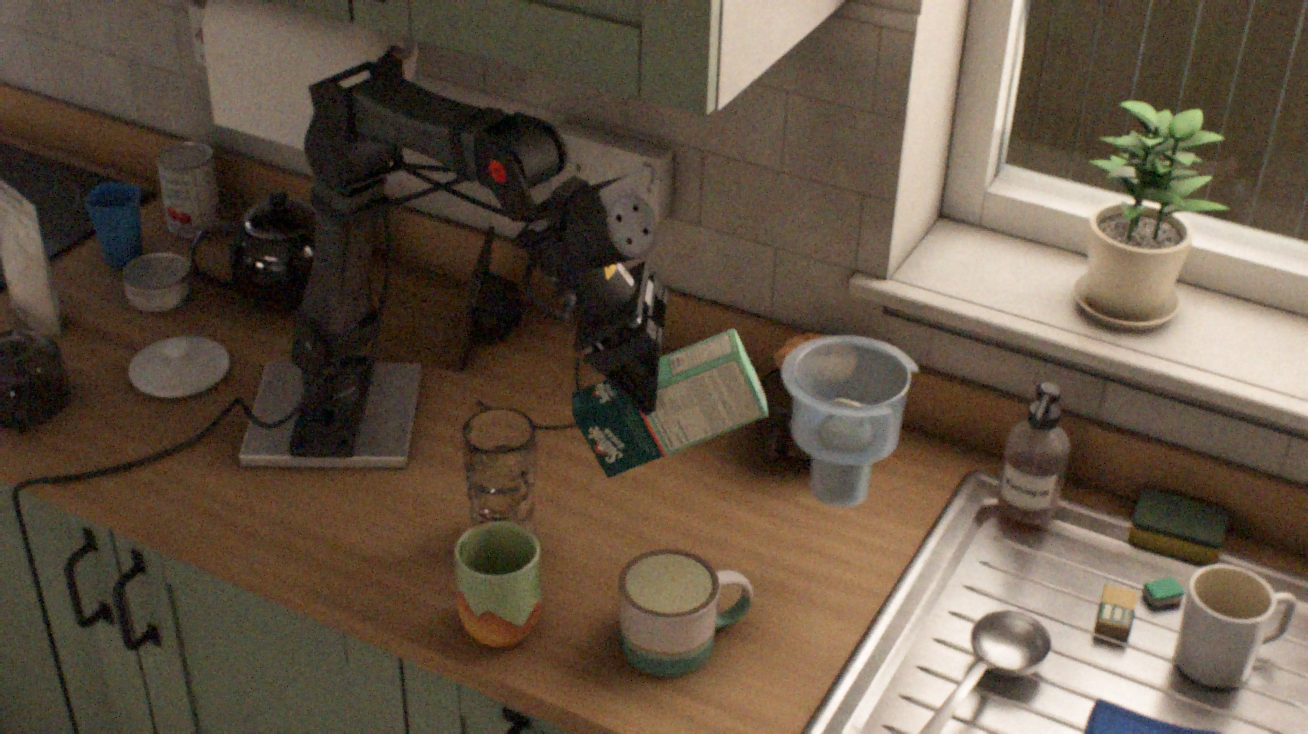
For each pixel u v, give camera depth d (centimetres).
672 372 161.6
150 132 238.3
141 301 214.4
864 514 185.0
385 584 174.4
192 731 203.2
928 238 198.4
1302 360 179.1
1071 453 188.6
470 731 175.2
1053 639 170.1
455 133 154.6
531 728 168.4
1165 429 182.7
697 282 204.5
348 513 183.5
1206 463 180.7
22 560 204.0
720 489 188.1
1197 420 180.2
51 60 242.7
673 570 164.9
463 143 154.5
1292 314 186.5
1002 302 187.4
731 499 186.7
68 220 232.4
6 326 211.9
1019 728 160.2
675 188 198.8
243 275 210.7
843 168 186.0
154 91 235.1
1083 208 194.7
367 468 190.0
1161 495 183.0
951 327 190.5
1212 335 182.7
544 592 173.9
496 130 157.4
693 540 181.0
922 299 187.6
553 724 162.9
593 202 147.6
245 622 186.0
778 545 180.5
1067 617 172.8
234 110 192.7
